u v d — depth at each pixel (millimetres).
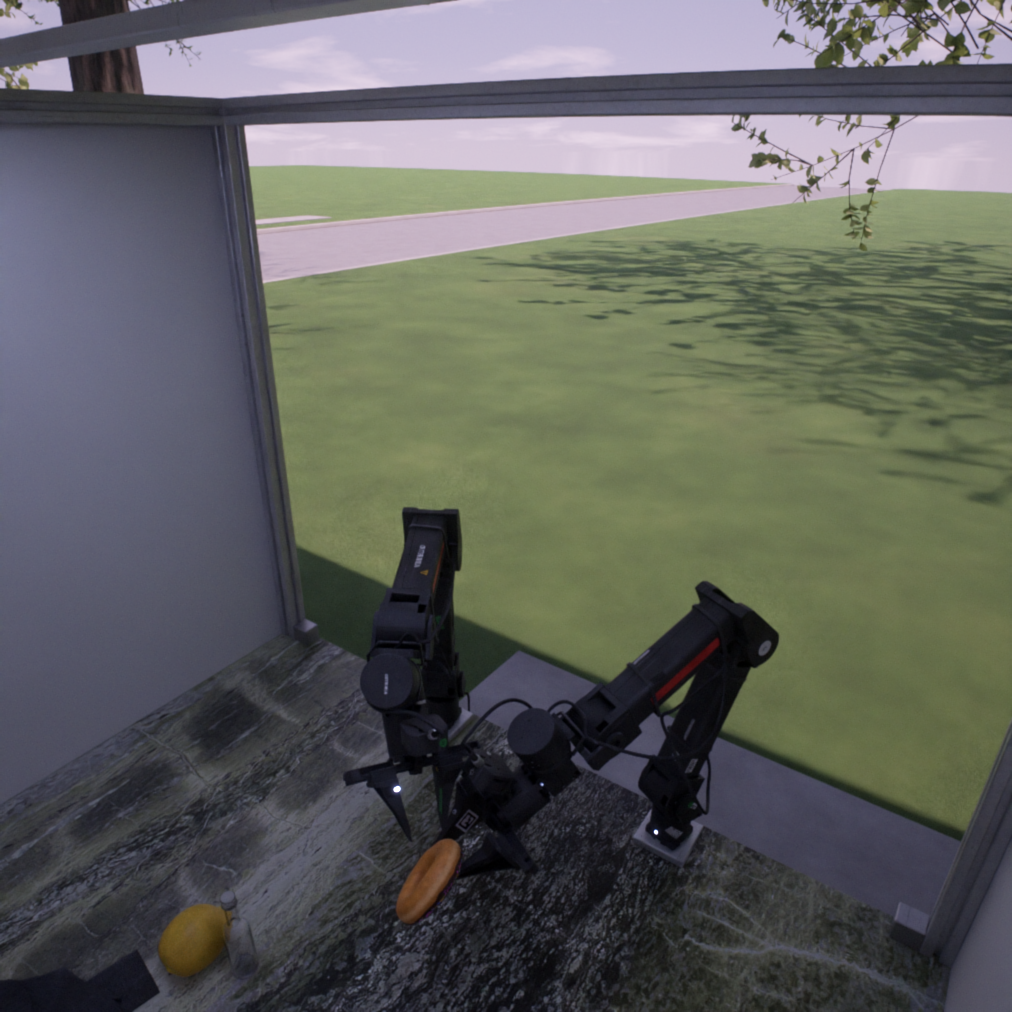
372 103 1010
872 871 1946
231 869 1091
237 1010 907
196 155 1192
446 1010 912
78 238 1075
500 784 864
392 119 992
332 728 1366
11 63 669
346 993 929
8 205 988
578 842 1143
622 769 2279
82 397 1141
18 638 1150
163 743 1324
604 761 919
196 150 1190
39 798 1204
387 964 965
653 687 932
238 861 1104
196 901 1042
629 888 1070
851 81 682
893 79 662
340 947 985
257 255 1291
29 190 1005
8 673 1150
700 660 963
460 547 1184
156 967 953
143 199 1140
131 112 1053
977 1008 738
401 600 968
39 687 1198
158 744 1322
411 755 822
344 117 1035
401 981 944
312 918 1023
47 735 1230
